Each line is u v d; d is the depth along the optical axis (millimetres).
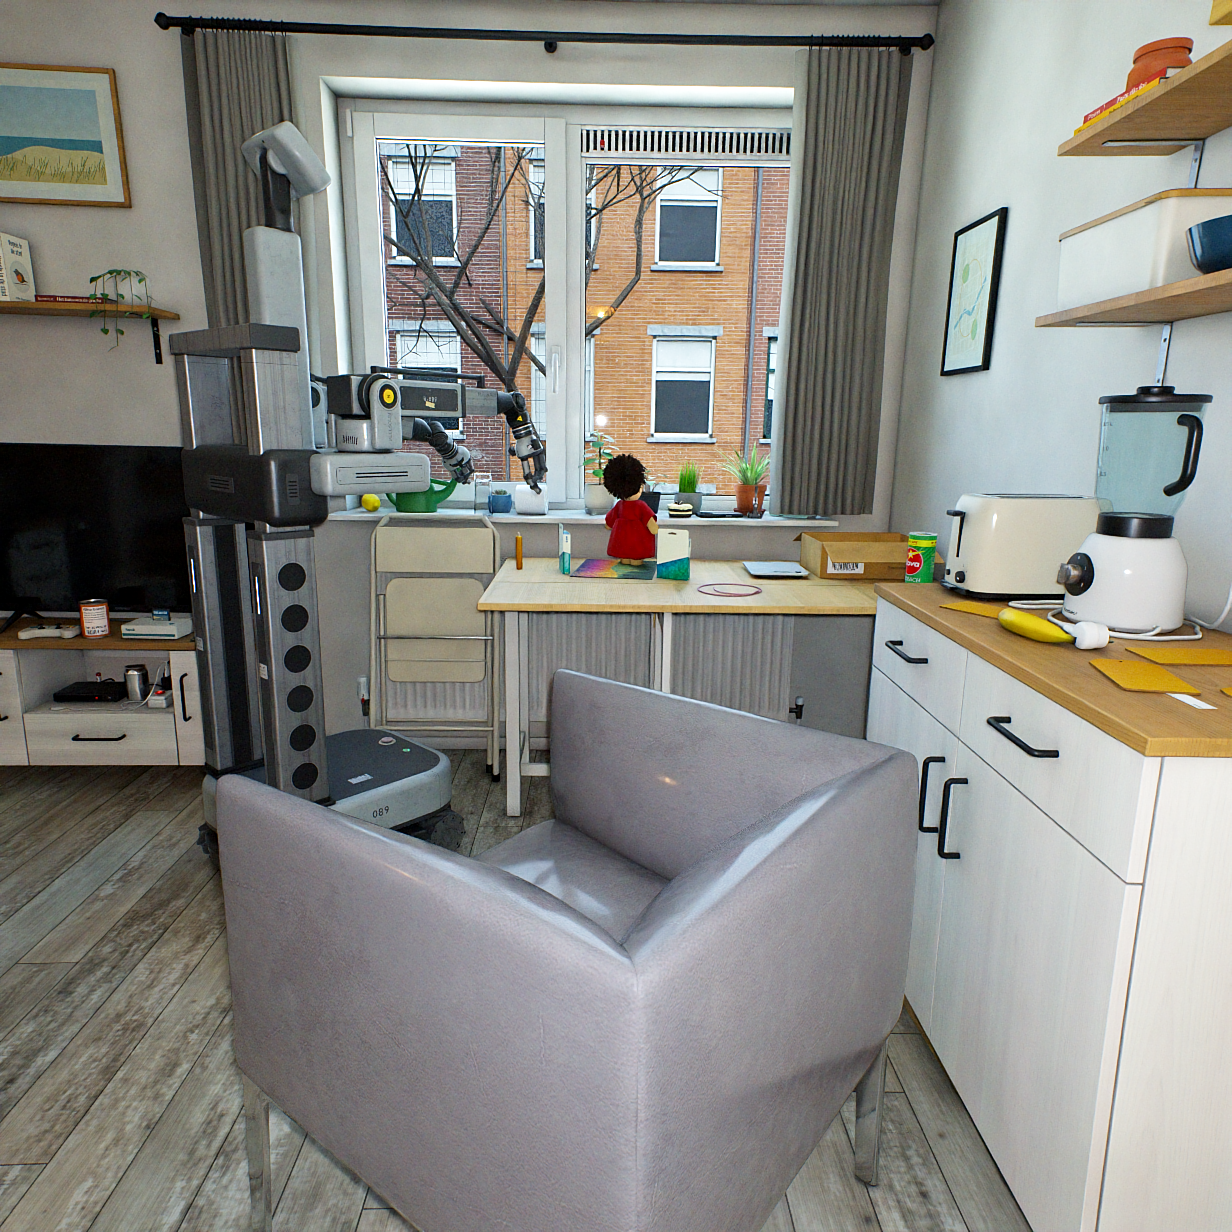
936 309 2645
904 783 1189
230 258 2745
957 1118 1532
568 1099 778
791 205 2741
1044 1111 1146
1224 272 1166
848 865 1044
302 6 2671
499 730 3183
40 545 2791
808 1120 1043
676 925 804
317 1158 1431
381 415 2003
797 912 938
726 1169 867
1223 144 1463
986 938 1307
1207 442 1477
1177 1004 1001
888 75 2663
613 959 751
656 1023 738
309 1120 1092
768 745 1313
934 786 1503
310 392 2104
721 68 2722
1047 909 1134
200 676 2247
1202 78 1251
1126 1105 1029
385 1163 995
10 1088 1582
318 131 2743
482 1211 888
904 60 2689
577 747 1527
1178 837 956
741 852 953
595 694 1540
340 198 2919
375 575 2869
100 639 2699
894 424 2965
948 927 1444
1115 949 990
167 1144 1460
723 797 1295
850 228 2741
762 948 877
